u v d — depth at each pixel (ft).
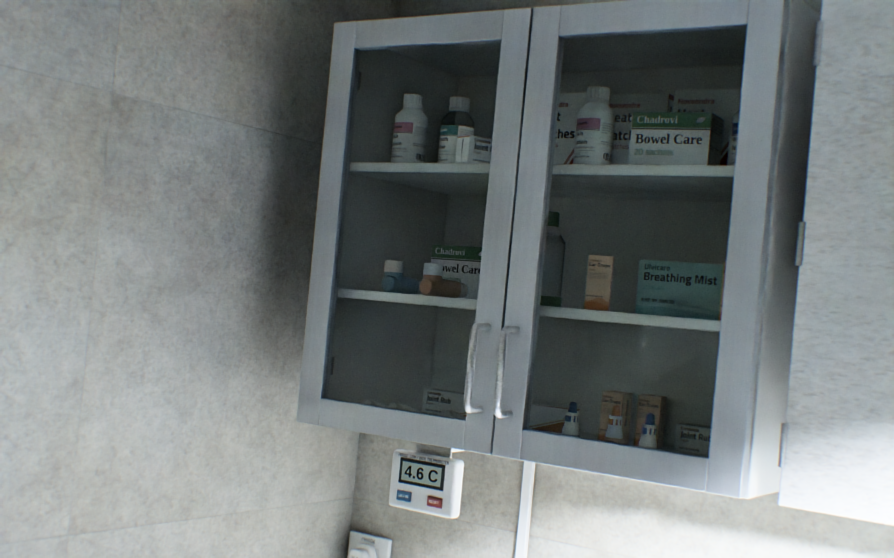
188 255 5.657
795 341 4.381
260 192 6.028
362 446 6.803
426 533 6.515
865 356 4.236
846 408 4.261
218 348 5.859
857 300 4.265
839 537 5.275
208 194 5.736
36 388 5.005
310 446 6.476
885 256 4.221
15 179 4.855
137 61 5.330
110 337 5.307
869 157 4.275
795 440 4.356
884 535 5.169
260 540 6.198
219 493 5.930
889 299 4.203
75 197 5.103
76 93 5.072
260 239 6.051
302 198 6.291
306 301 6.371
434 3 6.729
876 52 4.287
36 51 4.897
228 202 5.849
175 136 5.541
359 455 6.811
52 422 5.082
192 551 5.805
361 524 6.769
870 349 4.228
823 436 4.300
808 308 4.362
